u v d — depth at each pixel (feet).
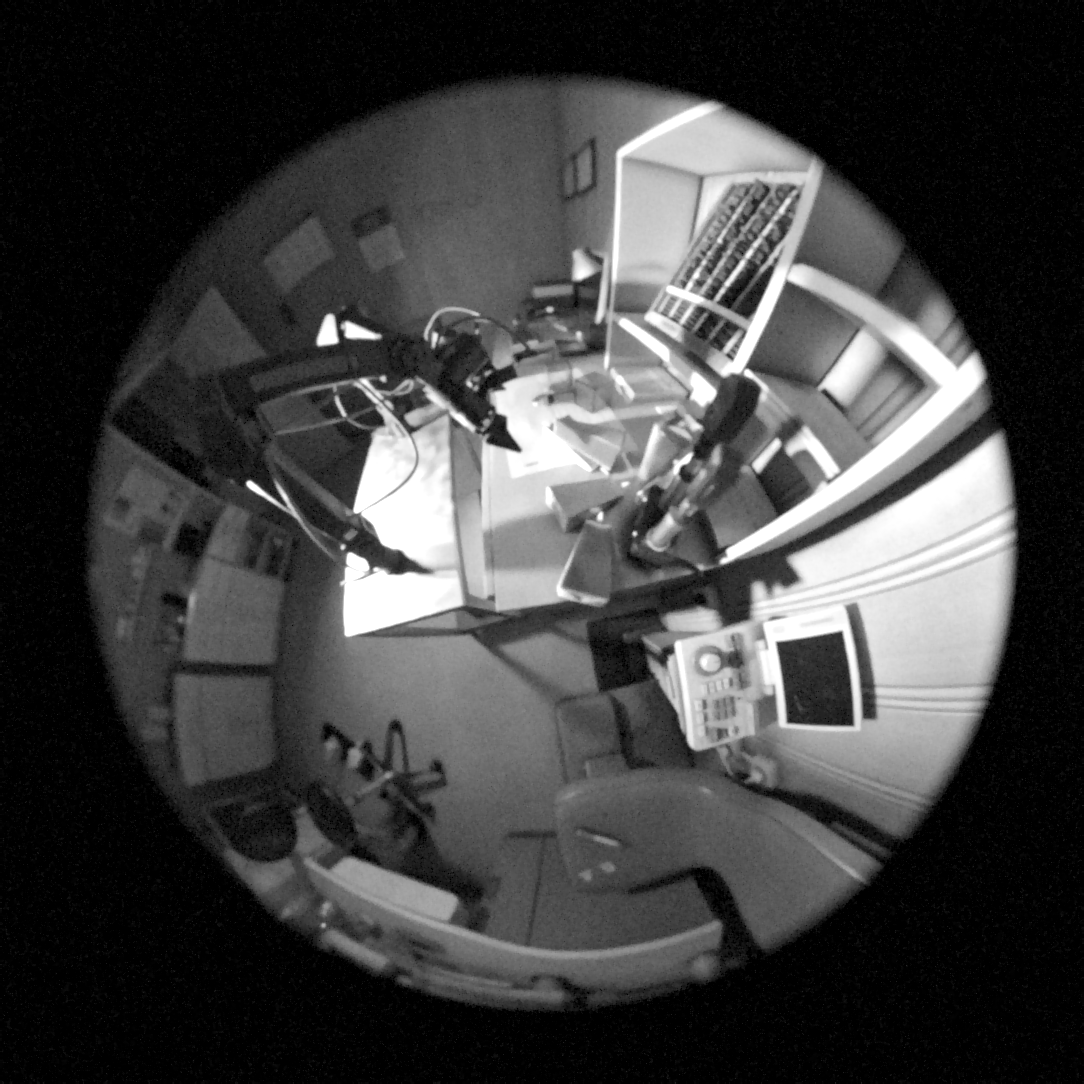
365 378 0.577
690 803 1.003
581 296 2.489
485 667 3.193
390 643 3.422
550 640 3.298
